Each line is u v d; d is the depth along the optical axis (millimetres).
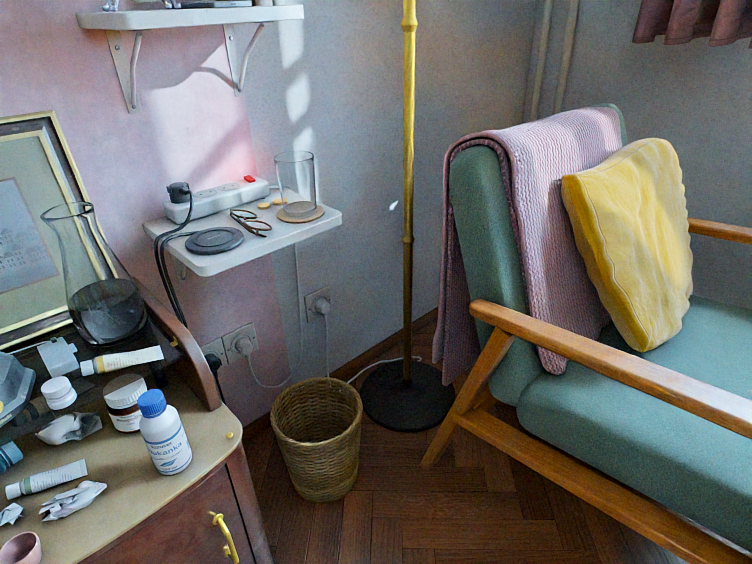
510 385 889
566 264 890
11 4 646
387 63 1139
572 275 907
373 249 1350
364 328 1456
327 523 1050
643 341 815
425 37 1193
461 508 1071
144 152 833
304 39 966
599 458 794
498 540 1006
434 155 1385
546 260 845
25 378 639
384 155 1244
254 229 788
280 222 854
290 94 990
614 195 835
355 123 1138
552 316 864
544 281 838
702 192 1327
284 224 846
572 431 816
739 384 801
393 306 1519
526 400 875
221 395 1116
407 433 1259
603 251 810
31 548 559
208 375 715
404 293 1185
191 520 668
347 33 1031
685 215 968
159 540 636
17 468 663
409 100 940
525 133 804
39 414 733
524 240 800
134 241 876
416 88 1236
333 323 1347
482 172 767
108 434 711
